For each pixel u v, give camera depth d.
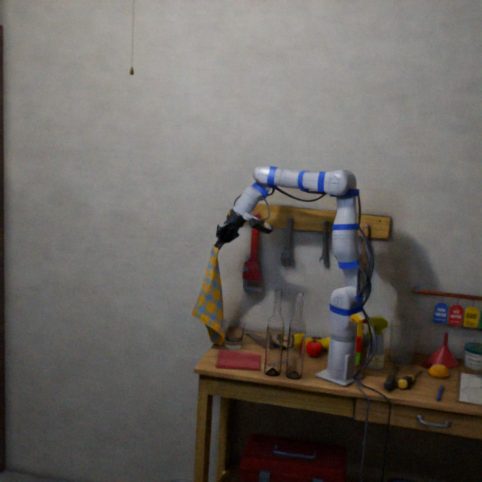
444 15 2.729
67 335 3.351
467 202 2.836
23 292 3.361
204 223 3.098
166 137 3.065
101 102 3.102
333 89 2.872
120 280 3.238
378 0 2.772
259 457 2.908
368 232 2.913
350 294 2.584
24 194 3.266
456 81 2.763
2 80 3.180
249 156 2.999
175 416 3.302
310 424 3.160
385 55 2.803
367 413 2.541
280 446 3.007
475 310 2.859
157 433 3.340
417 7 2.745
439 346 2.967
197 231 3.112
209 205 3.078
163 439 3.339
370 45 2.809
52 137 3.183
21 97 3.181
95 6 3.029
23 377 3.448
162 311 3.219
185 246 3.137
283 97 2.922
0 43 3.134
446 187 2.844
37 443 3.499
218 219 3.081
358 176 2.913
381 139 2.866
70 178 3.200
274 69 2.910
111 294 3.261
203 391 2.725
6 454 3.552
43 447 3.496
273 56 2.901
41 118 3.178
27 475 3.531
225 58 2.946
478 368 2.829
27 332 3.397
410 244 2.917
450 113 2.789
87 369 3.361
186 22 2.955
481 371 2.828
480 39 2.716
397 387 2.625
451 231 2.871
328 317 3.051
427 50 2.765
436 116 2.803
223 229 2.792
